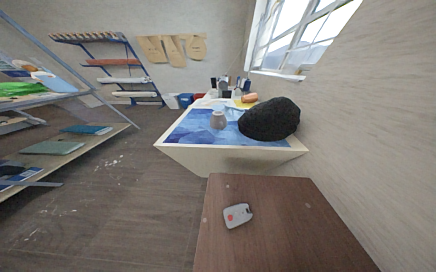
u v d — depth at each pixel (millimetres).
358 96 173
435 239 106
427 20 116
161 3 1236
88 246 550
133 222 634
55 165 835
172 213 671
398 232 128
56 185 807
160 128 1632
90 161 1060
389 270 133
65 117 2053
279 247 148
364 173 161
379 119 148
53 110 2419
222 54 1661
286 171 355
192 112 485
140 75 2053
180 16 1321
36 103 708
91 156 1121
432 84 111
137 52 1703
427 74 114
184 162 439
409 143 123
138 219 646
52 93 797
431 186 109
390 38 141
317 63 254
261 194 210
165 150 313
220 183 231
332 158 209
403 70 130
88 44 1643
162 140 299
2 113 677
